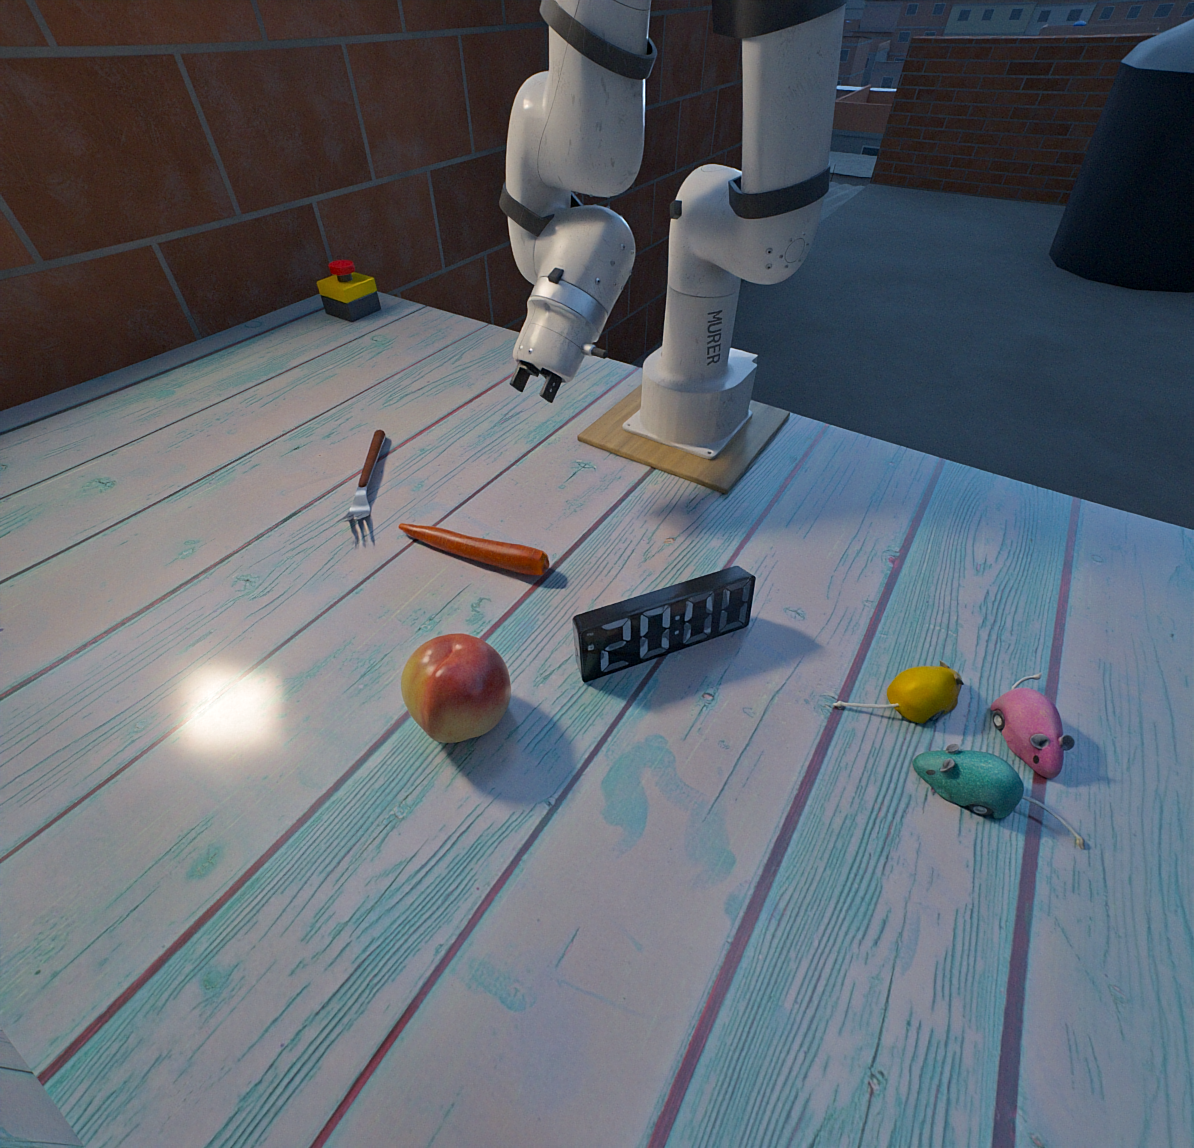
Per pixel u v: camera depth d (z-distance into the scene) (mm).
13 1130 289
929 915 391
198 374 905
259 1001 358
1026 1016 356
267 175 1094
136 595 587
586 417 822
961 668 530
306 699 505
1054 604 584
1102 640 553
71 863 413
